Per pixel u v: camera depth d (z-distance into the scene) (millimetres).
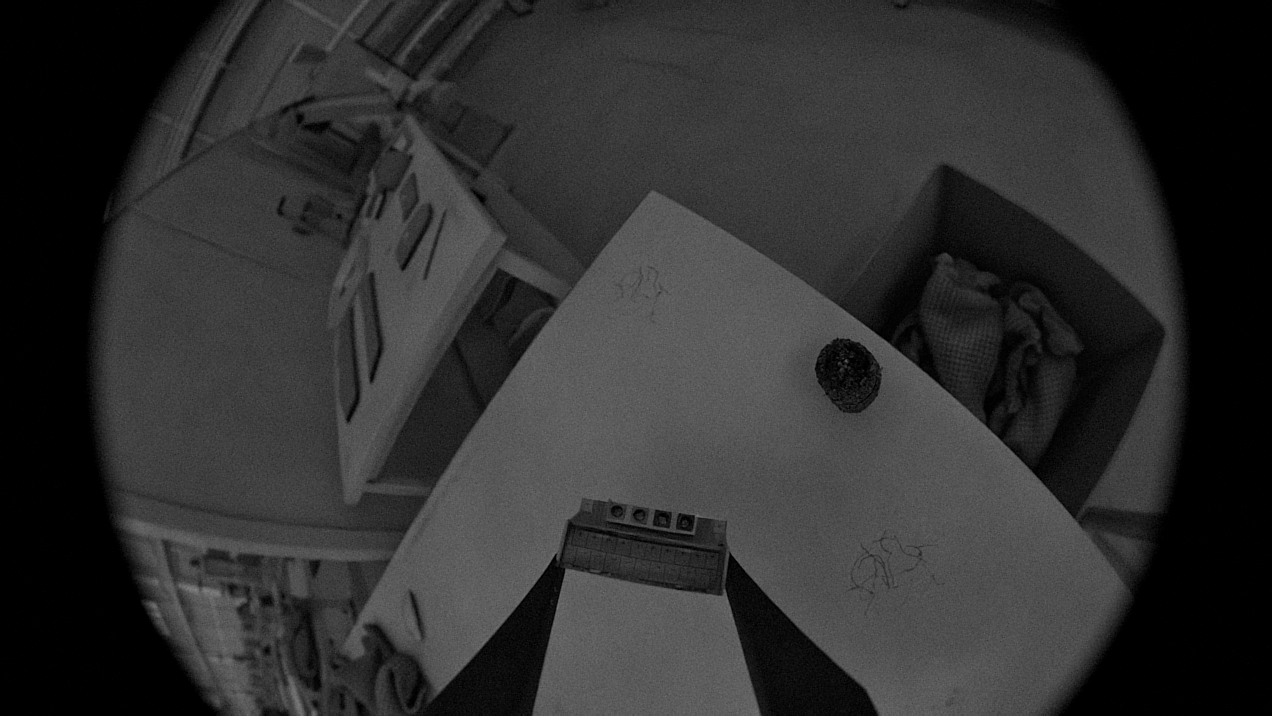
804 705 86
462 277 622
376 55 3701
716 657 325
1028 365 642
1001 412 634
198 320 726
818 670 99
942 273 637
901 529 273
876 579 272
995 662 179
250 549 517
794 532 326
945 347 667
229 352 781
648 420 449
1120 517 328
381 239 1081
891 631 248
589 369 521
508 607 495
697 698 319
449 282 648
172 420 498
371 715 540
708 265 457
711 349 427
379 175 1122
